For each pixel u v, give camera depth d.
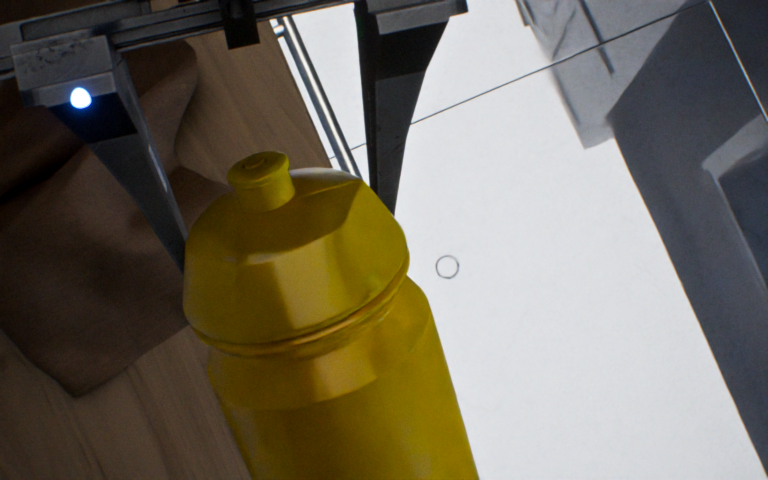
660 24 1.652
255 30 0.379
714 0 1.656
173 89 0.772
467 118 1.634
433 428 0.390
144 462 0.786
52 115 0.792
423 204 1.619
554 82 1.641
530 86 1.640
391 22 0.371
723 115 1.635
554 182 1.623
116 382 0.793
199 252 0.366
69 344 0.780
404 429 0.380
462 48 1.647
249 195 0.365
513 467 1.574
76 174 0.741
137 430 0.788
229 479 0.784
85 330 0.778
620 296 1.603
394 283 0.370
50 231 0.737
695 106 1.636
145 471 0.785
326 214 0.362
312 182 0.377
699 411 1.582
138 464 0.785
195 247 0.370
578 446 1.577
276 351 0.359
